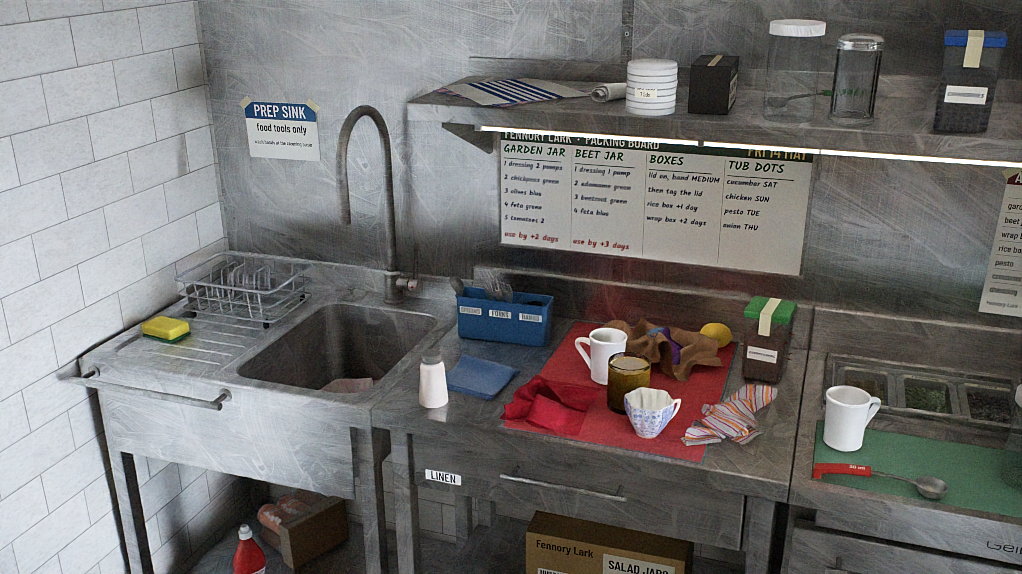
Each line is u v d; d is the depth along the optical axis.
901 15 1.763
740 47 1.877
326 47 2.183
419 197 2.241
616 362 1.787
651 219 2.055
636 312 2.138
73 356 2.033
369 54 2.153
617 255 2.111
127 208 2.135
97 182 2.039
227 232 2.470
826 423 1.658
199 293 2.362
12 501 1.925
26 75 1.832
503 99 1.789
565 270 2.181
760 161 1.933
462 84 1.948
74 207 1.986
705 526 1.683
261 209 2.407
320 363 2.296
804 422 1.750
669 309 2.108
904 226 1.895
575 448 1.681
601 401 1.826
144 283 2.217
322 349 2.300
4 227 1.825
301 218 2.376
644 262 2.108
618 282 2.141
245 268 2.474
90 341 2.075
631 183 2.042
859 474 1.548
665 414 1.665
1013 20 1.706
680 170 1.995
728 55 1.890
